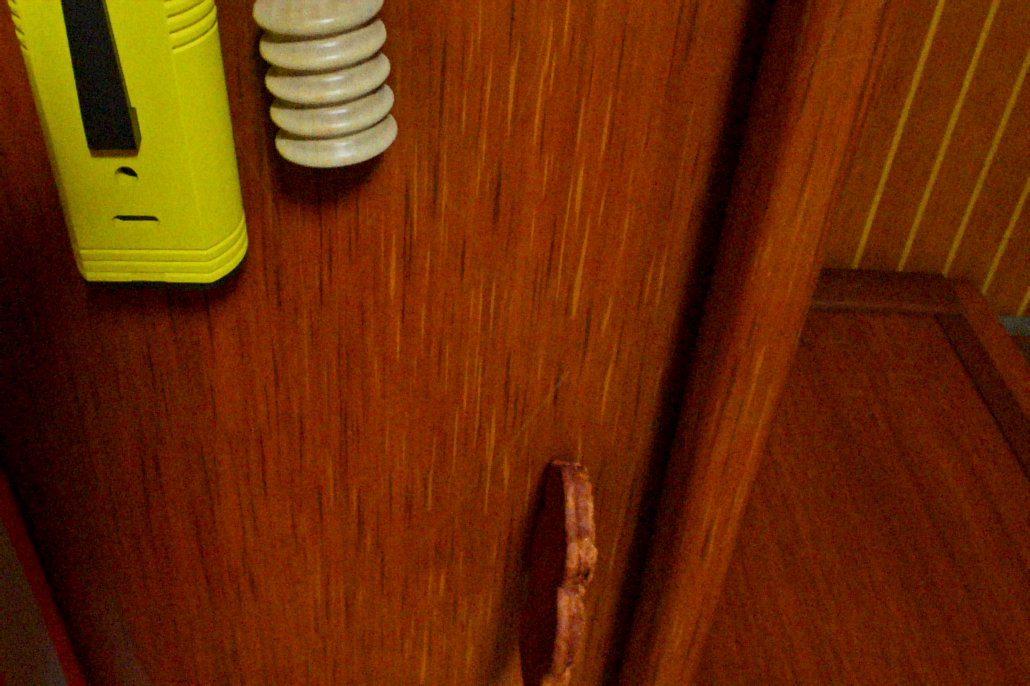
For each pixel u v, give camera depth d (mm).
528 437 217
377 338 205
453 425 217
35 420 227
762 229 161
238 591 256
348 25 148
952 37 1099
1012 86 1125
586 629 253
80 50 148
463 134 178
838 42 142
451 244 191
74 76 151
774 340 172
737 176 170
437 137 178
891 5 139
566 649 200
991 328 1191
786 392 1110
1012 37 1094
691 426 193
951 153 1177
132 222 170
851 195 1218
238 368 213
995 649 856
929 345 1175
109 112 154
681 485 200
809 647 857
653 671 228
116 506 241
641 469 220
